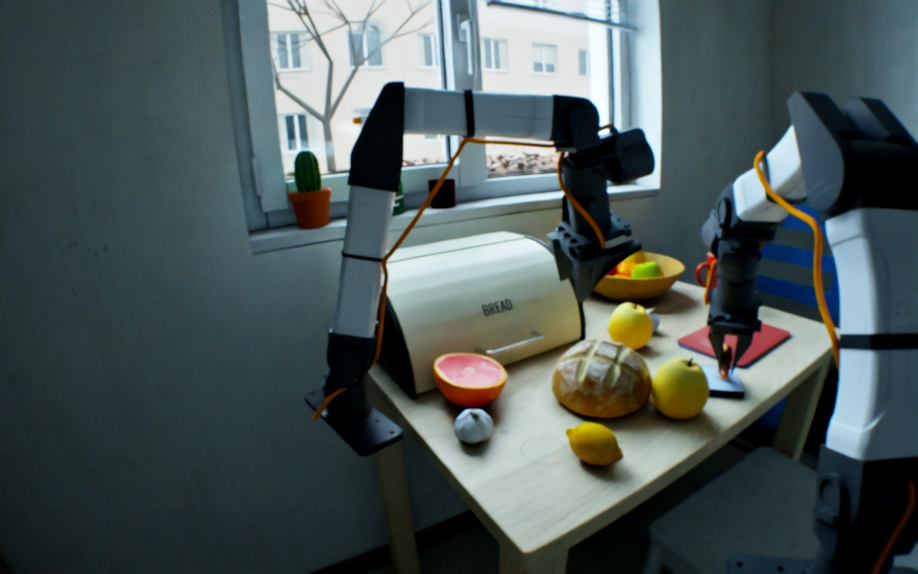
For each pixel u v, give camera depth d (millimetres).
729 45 1351
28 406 686
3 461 675
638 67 1279
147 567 875
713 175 1465
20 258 629
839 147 275
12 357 655
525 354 799
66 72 591
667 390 575
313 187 885
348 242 553
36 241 637
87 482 771
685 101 1300
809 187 323
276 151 892
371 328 585
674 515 751
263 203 909
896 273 259
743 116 1483
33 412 692
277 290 877
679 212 1415
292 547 1050
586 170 542
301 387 955
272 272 863
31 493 714
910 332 253
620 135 544
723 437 554
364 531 1144
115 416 776
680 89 1275
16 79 552
